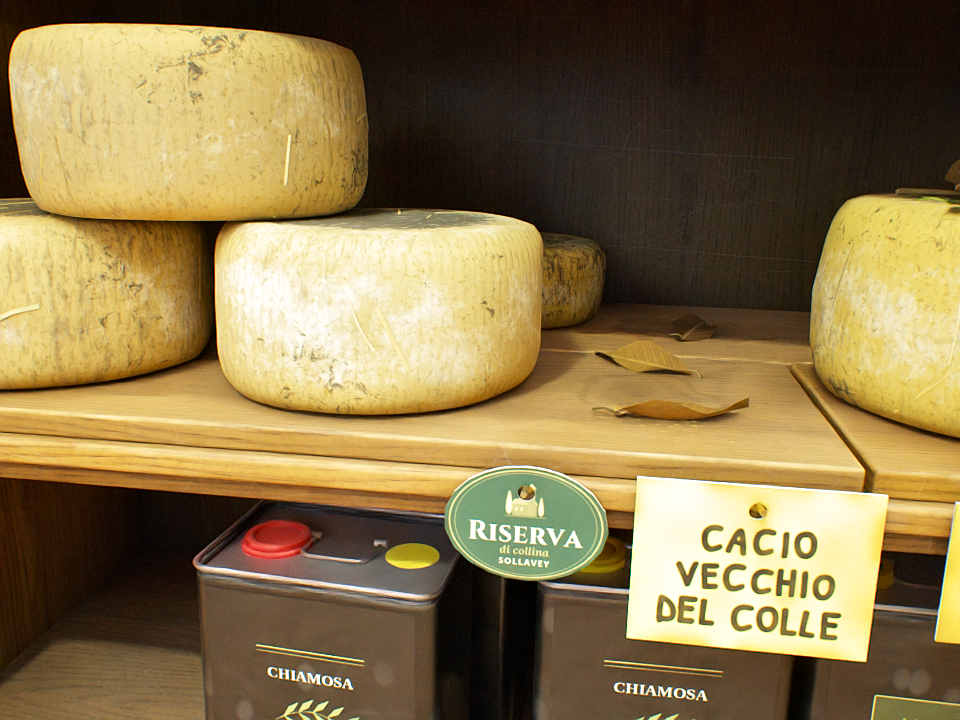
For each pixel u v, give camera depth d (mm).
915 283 460
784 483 433
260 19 849
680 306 844
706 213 829
